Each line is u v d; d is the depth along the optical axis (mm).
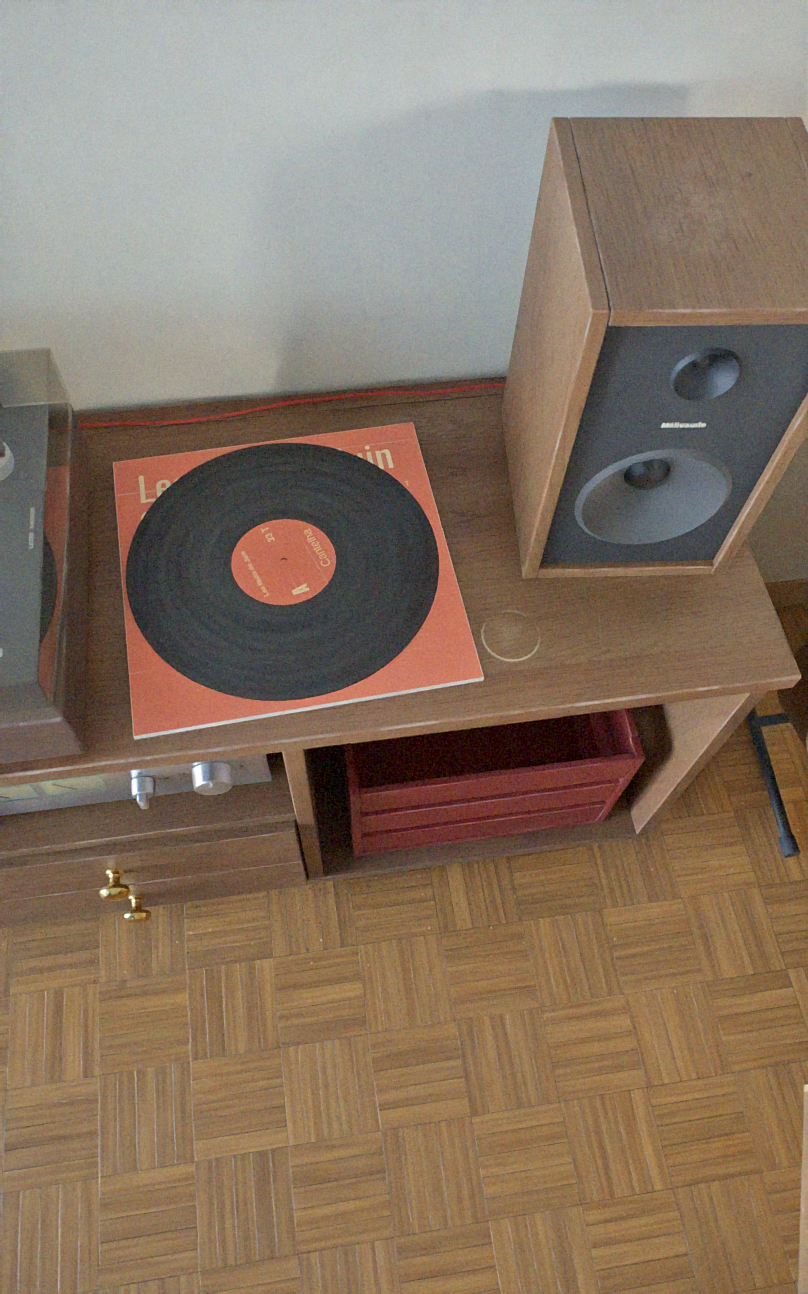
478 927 1368
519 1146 1232
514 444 947
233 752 837
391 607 894
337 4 706
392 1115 1246
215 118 767
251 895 1382
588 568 914
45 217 821
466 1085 1266
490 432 1014
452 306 973
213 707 841
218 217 845
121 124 760
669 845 1435
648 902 1392
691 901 1394
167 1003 1307
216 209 838
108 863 1065
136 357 971
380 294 946
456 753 1357
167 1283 1150
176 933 1353
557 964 1345
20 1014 1295
